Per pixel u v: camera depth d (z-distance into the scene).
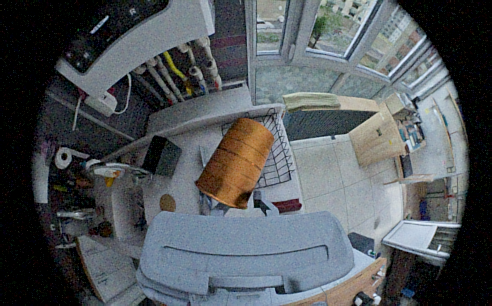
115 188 0.433
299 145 1.391
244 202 0.140
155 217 0.097
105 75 0.106
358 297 0.285
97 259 0.458
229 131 0.147
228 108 0.524
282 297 0.483
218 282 0.054
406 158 0.869
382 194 1.213
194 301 0.467
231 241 0.089
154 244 0.074
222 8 0.196
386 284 0.758
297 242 0.087
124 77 0.276
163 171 0.371
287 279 0.060
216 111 0.523
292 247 0.083
